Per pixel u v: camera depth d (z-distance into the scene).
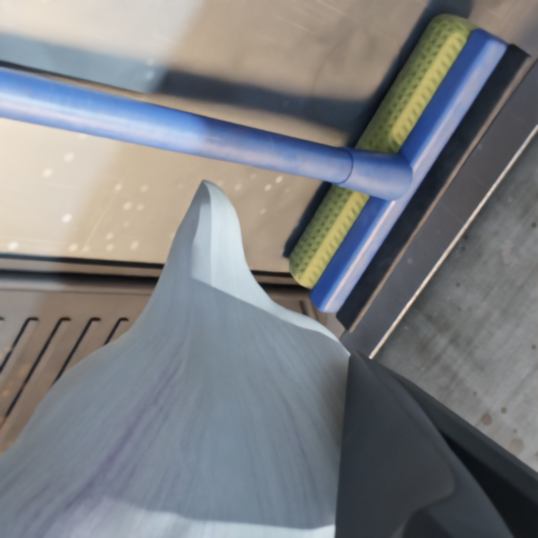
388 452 0.090
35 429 0.123
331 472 0.110
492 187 0.707
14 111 0.378
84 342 0.545
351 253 0.601
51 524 0.107
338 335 0.773
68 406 0.120
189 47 0.462
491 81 0.559
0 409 0.538
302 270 0.622
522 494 0.099
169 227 0.541
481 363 0.714
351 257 0.601
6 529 0.110
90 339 0.548
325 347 0.128
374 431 0.098
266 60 0.505
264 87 0.518
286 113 0.545
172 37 0.451
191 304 0.122
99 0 0.410
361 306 0.613
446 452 0.081
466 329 0.725
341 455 0.103
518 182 0.711
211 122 0.457
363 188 0.553
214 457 0.108
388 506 0.081
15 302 0.490
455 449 0.108
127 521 0.106
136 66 0.448
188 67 0.471
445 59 0.560
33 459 0.117
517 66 0.548
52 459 0.114
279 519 0.107
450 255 0.740
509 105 0.705
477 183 0.714
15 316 0.497
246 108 0.519
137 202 0.510
